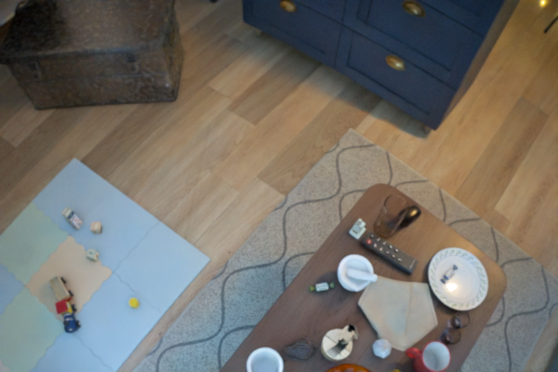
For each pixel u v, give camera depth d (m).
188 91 1.902
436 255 1.184
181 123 1.852
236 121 1.853
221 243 1.699
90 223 1.716
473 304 1.150
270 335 1.148
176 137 1.832
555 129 1.870
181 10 2.057
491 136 1.848
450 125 1.858
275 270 1.662
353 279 1.173
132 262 1.671
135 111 1.875
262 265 1.664
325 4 1.523
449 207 1.732
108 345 1.589
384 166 1.779
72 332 1.585
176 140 1.828
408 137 1.835
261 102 1.880
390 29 1.446
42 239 1.701
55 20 1.601
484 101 1.903
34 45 1.564
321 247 1.210
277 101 1.882
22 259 1.680
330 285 1.170
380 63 1.619
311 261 1.199
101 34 1.569
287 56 1.959
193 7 2.063
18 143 1.843
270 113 1.863
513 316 1.616
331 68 1.939
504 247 1.689
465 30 1.248
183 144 1.822
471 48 1.289
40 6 1.630
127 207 1.733
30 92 1.771
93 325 1.608
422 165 1.797
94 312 1.621
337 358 1.092
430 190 1.752
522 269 1.665
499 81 1.941
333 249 1.208
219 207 1.739
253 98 1.887
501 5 1.101
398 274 1.190
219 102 1.882
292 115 1.860
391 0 1.331
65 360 1.575
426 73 1.504
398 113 1.871
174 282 1.649
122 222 1.715
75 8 1.618
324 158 1.787
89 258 1.651
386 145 1.822
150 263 1.669
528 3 2.115
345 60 1.719
